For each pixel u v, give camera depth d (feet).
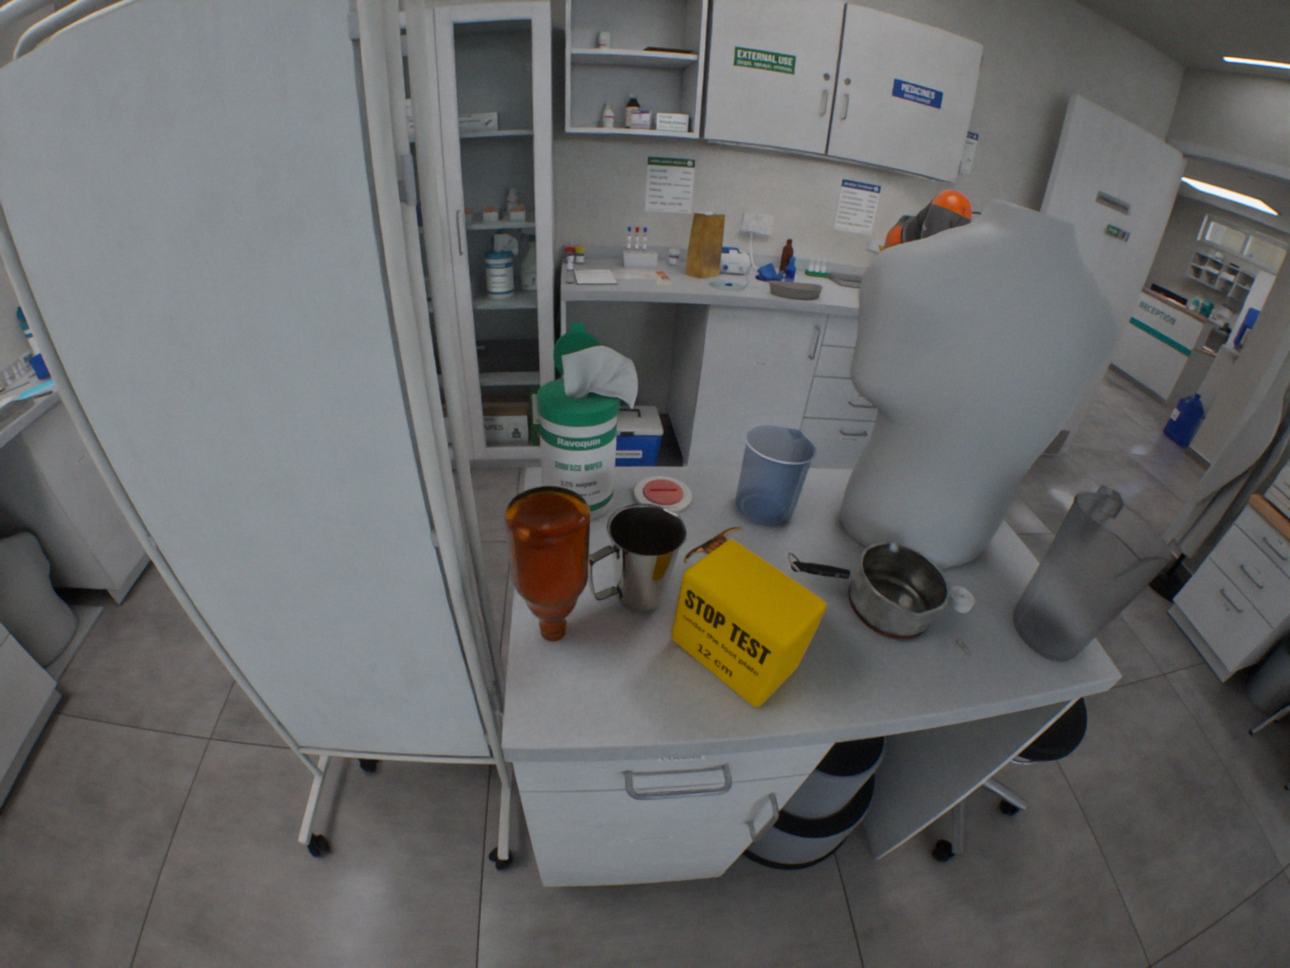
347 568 2.426
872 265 1.780
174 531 2.234
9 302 4.710
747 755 2.024
